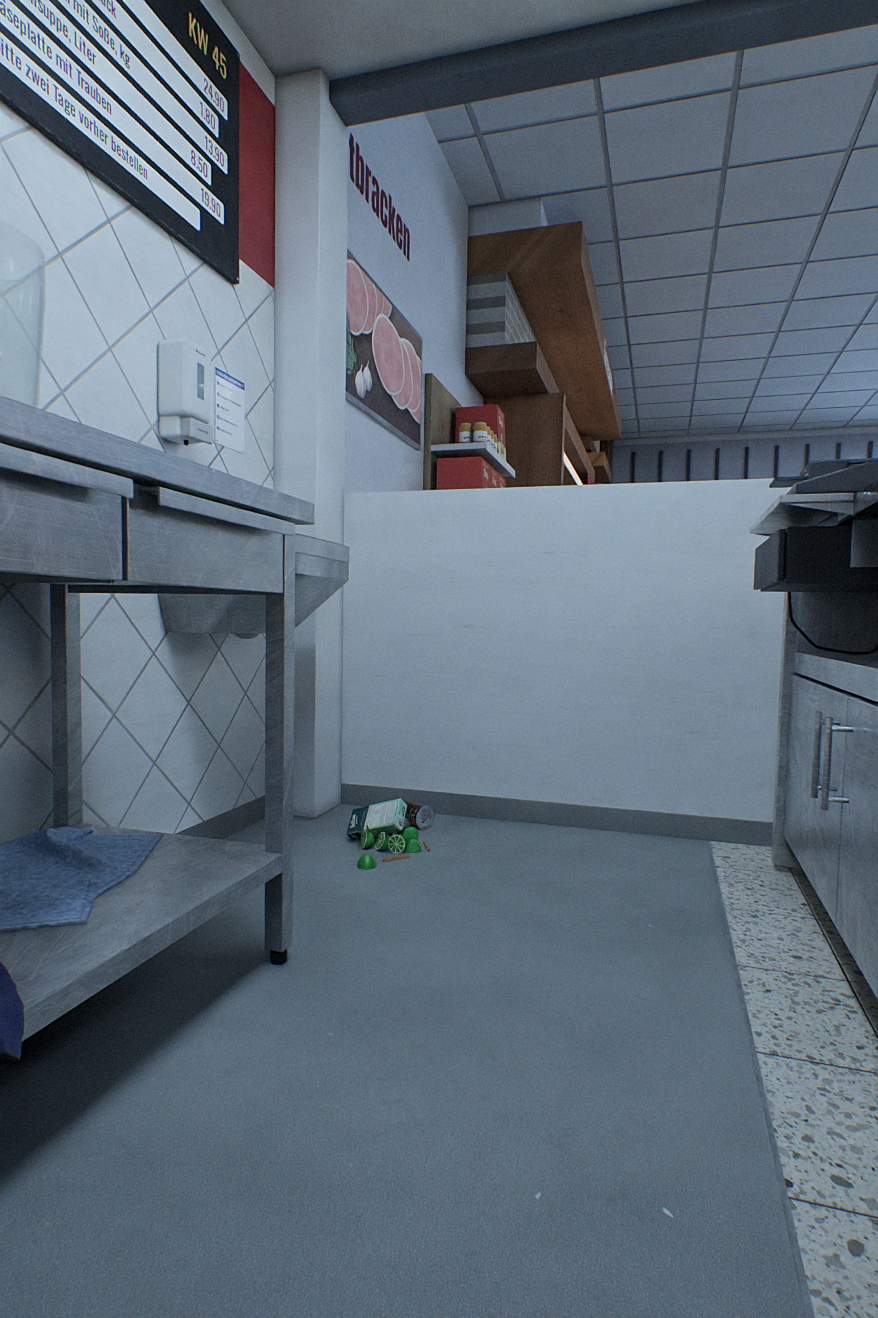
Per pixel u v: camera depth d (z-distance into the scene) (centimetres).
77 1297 70.1
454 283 421.7
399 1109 97.9
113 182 161.7
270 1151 89.8
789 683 191.0
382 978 133.4
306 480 232.5
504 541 236.2
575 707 232.5
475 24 206.4
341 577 204.8
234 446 213.5
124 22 163.0
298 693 237.6
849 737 130.2
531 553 233.9
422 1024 118.5
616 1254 76.1
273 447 235.4
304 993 127.6
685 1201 83.2
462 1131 93.9
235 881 121.0
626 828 229.3
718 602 218.3
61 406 152.9
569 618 231.5
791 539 132.8
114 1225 78.5
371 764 254.3
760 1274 74.1
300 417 231.9
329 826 229.7
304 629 235.7
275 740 134.5
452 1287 72.0
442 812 247.0
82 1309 68.9
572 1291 71.8
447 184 402.0
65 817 149.8
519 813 239.2
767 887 183.7
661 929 157.2
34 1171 85.8
